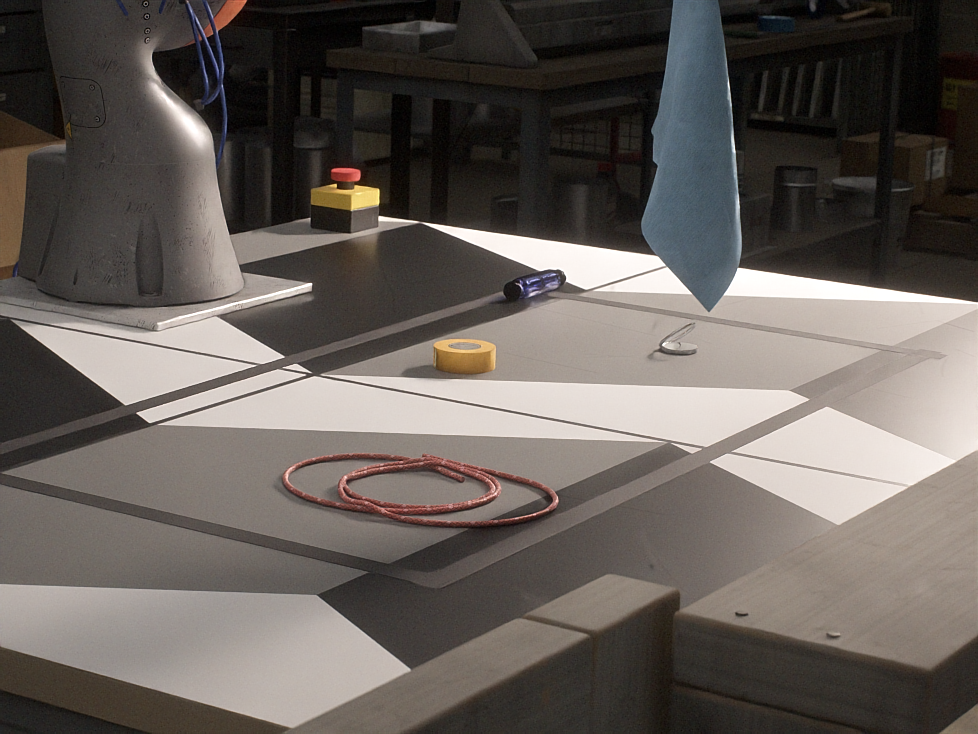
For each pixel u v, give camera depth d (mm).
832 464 2289
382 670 1722
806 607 1255
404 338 2742
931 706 1175
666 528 2074
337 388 2508
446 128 6761
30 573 1902
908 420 2460
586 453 2298
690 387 2564
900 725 1182
